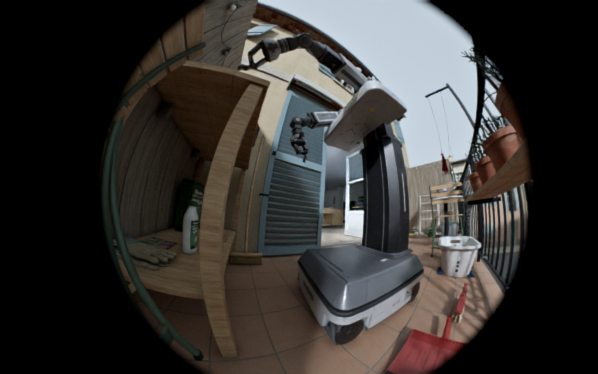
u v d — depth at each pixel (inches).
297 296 19.24
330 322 9.67
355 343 7.81
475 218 23.20
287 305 15.98
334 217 170.78
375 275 12.57
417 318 9.11
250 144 24.38
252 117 16.21
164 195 14.16
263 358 4.87
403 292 12.00
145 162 7.81
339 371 3.96
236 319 9.65
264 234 40.36
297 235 47.75
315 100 70.29
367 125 25.87
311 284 15.08
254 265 30.32
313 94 66.58
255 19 48.48
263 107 49.93
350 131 29.10
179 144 16.75
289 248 44.74
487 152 5.55
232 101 12.42
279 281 24.30
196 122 14.77
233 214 38.20
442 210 76.16
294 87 60.69
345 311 8.93
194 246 11.98
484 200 11.18
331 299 10.46
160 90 5.69
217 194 7.79
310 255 21.82
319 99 69.92
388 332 8.46
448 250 18.98
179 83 6.57
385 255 18.97
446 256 19.18
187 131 16.50
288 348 7.03
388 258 17.84
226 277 19.83
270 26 52.03
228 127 8.71
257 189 44.77
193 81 7.36
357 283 11.31
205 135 19.18
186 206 19.02
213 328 4.39
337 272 13.90
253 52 8.88
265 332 8.95
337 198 315.16
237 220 35.16
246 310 12.26
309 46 10.73
